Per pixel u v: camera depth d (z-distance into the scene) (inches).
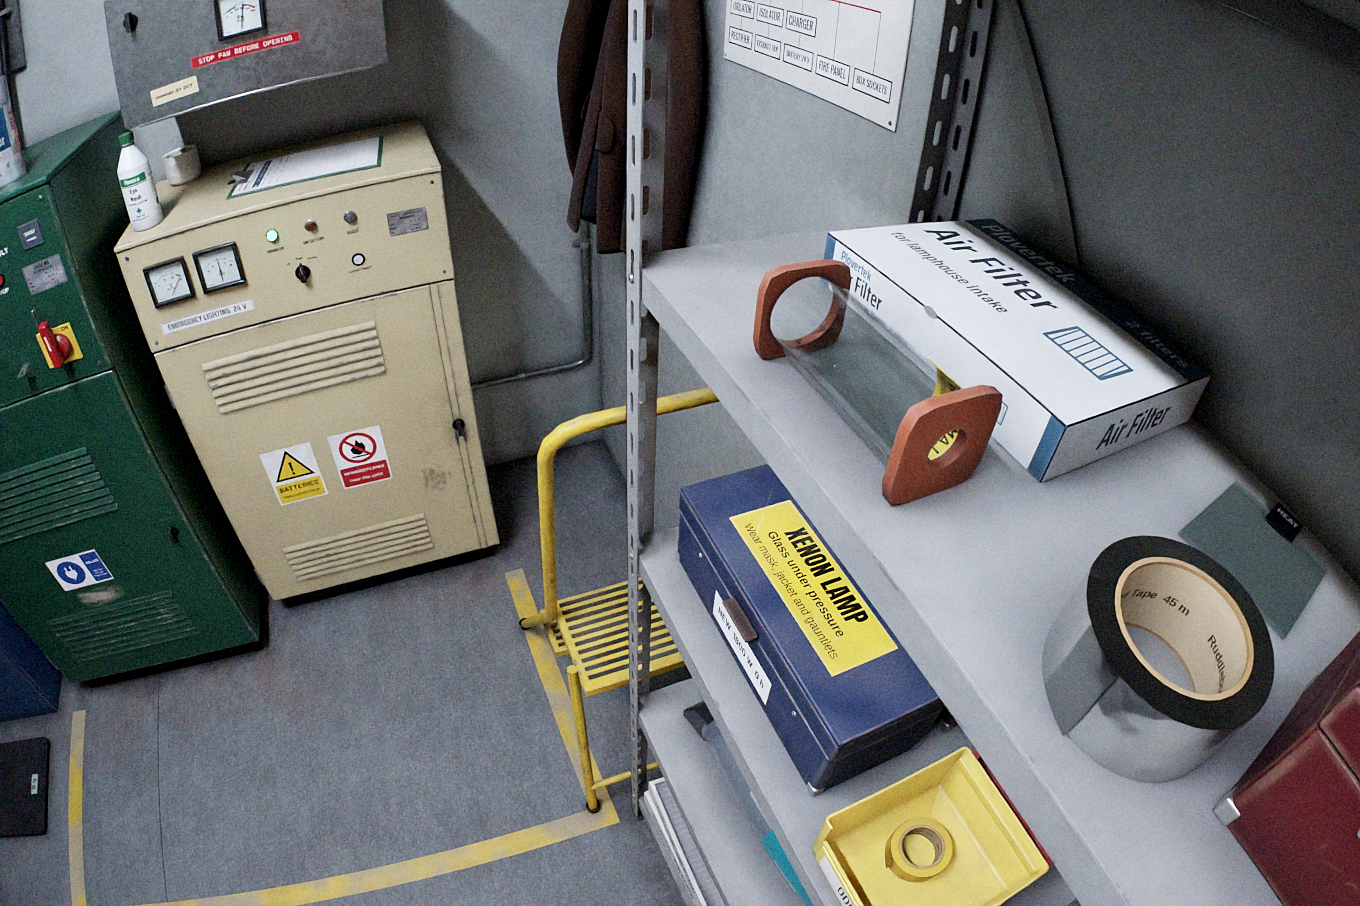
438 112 58.29
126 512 48.20
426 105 57.40
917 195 26.42
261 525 60.47
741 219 43.38
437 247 51.28
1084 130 19.22
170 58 34.88
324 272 48.71
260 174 47.93
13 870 40.82
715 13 38.63
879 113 28.46
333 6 37.89
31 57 36.68
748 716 26.36
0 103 27.70
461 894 49.44
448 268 52.77
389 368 56.20
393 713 61.69
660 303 21.99
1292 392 14.65
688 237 51.60
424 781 56.85
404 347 55.57
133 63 33.69
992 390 13.94
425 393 59.14
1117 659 9.75
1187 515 14.92
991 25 21.07
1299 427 14.62
